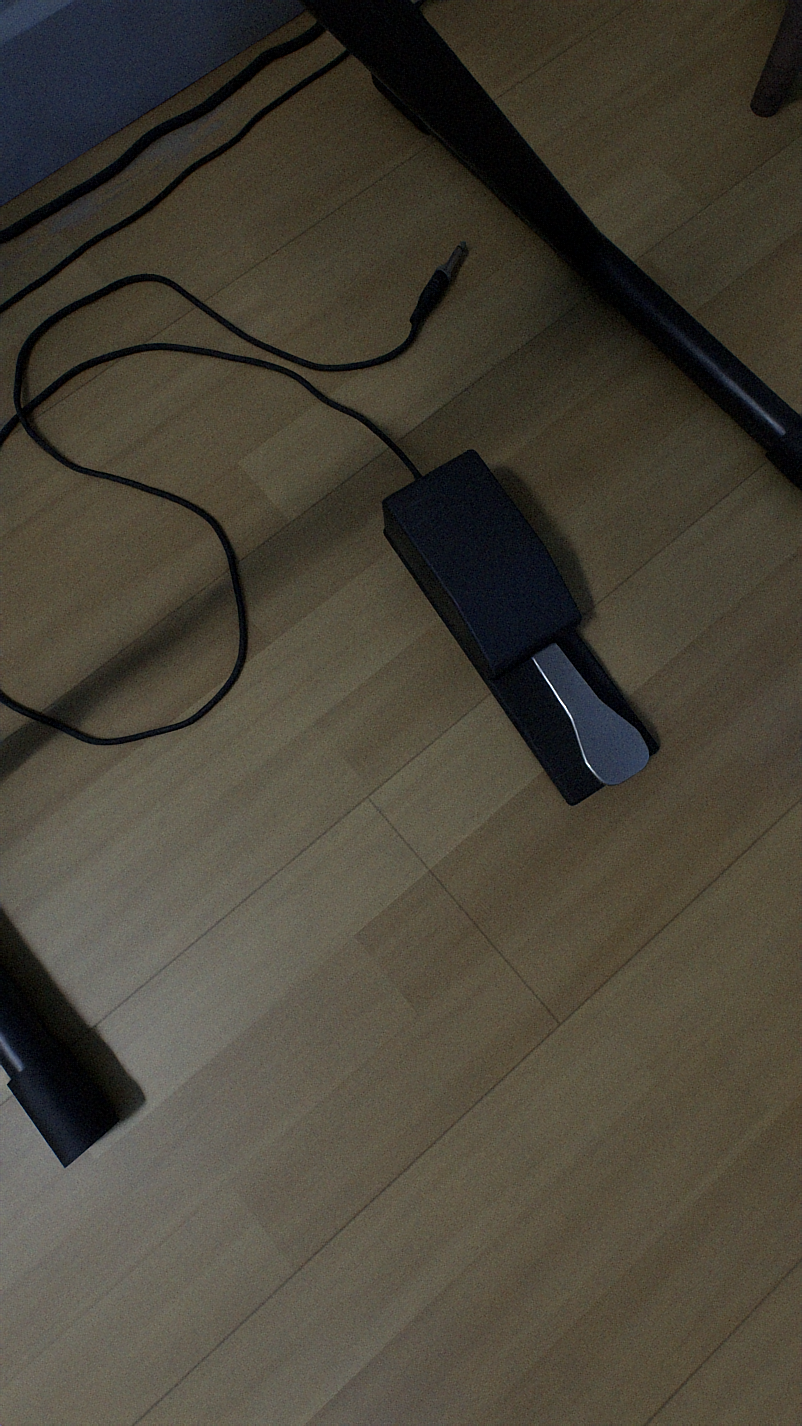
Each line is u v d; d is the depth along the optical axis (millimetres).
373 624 437
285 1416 355
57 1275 367
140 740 422
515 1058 388
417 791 417
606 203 500
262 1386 357
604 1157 379
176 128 510
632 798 417
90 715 425
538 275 488
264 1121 381
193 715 422
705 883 407
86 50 459
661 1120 382
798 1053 389
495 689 420
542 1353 360
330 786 417
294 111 515
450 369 473
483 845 411
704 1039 390
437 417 466
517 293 485
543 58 525
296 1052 388
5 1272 367
